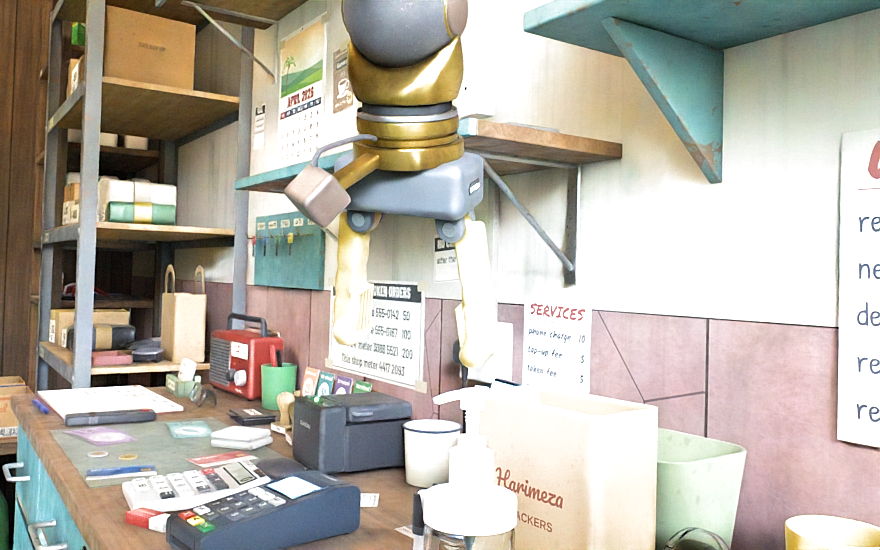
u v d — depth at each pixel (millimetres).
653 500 629
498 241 1092
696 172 816
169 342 1931
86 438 1190
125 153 2566
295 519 759
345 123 1521
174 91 1859
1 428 2391
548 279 1006
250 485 900
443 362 1204
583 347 944
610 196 920
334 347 1518
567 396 719
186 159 2468
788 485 718
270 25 1872
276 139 1825
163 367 1839
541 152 877
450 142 463
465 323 490
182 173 2502
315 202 408
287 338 1725
